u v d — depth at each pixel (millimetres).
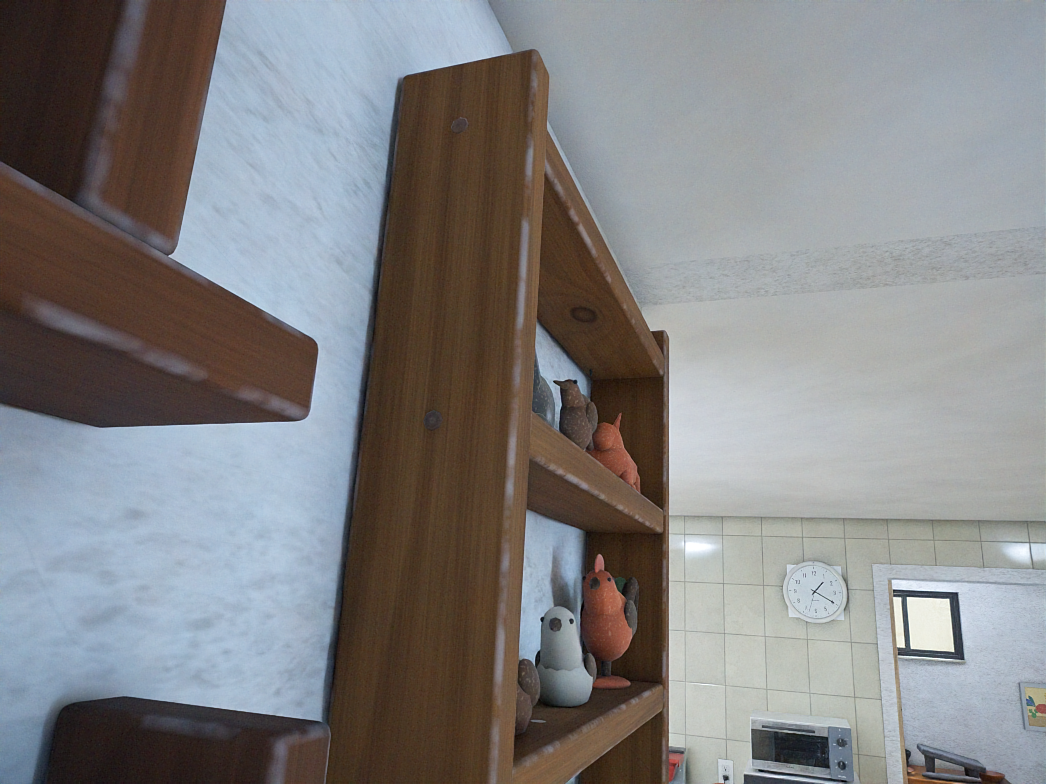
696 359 1438
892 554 3610
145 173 161
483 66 424
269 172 330
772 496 3137
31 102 163
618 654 680
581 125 746
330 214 373
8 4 177
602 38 629
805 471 2533
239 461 304
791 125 728
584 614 688
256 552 312
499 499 348
